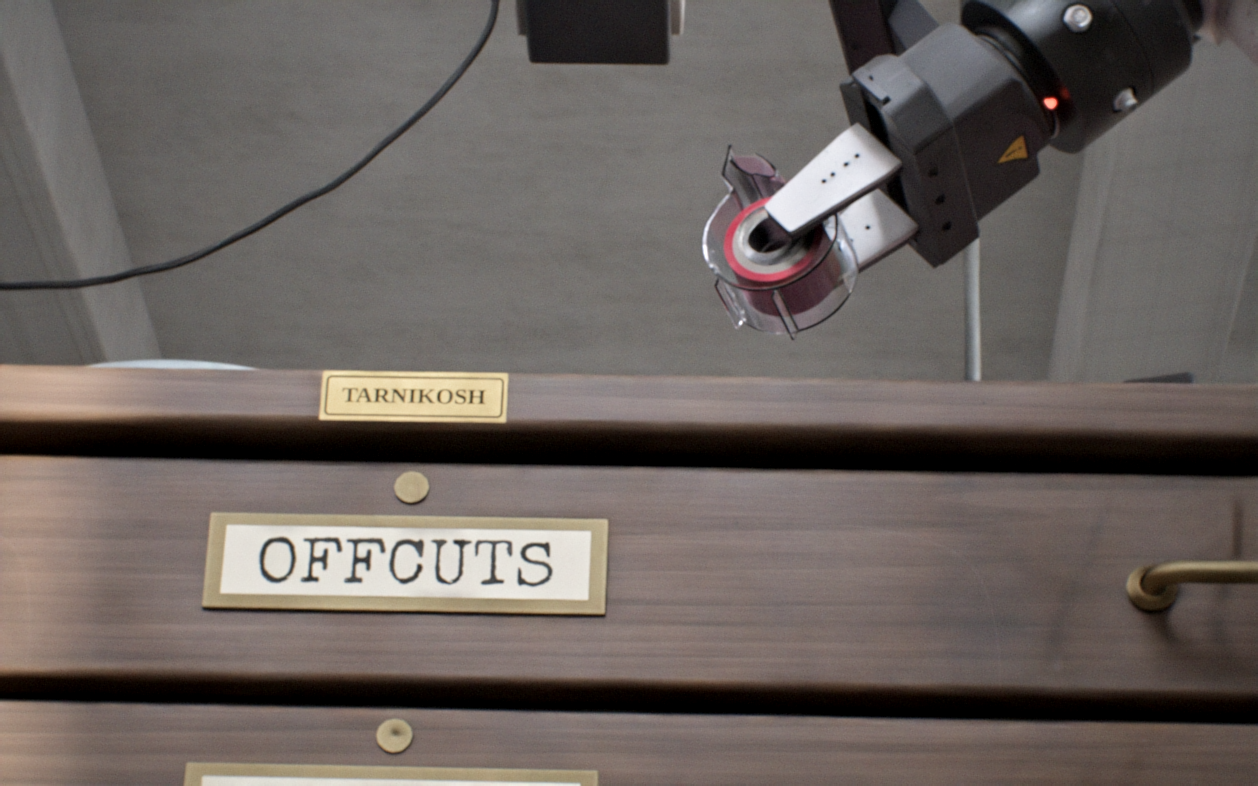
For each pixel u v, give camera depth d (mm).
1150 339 6936
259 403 1395
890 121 1539
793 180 1567
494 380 1396
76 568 1378
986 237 7188
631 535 1378
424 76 6710
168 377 1401
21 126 6354
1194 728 1334
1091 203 6731
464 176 7038
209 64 6697
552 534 1377
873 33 1636
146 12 6543
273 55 6661
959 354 7645
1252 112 6177
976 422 1382
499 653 1356
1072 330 7105
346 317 7585
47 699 1371
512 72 6687
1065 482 1384
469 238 7261
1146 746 1330
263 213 7196
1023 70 1576
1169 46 1582
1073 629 1354
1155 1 1573
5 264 6815
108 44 6645
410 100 6789
